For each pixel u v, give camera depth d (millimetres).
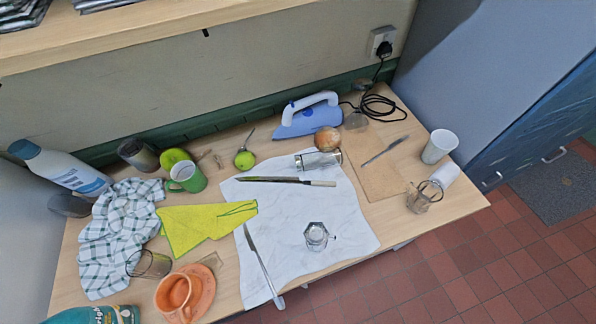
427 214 668
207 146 846
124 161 831
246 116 877
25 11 302
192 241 663
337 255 621
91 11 321
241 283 599
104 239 667
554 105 527
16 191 649
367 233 648
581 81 464
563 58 434
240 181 757
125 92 645
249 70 724
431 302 1305
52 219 721
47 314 587
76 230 702
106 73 590
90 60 555
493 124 606
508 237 1464
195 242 661
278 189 737
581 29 400
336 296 1348
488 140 635
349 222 667
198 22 315
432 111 799
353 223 665
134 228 668
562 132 794
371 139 816
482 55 575
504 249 1429
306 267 610
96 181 719
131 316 544
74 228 706
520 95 524
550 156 1746
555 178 1650
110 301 594
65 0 350
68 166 638
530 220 1512
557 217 1506
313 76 833
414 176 734
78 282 623
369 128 843
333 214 683
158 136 780
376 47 780
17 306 567
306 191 727
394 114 878
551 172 1676
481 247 1442
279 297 970
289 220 681
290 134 823
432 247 1458
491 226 1506
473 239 1472
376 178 734
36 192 701
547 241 1439
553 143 901
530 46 476
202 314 553
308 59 768
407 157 773
